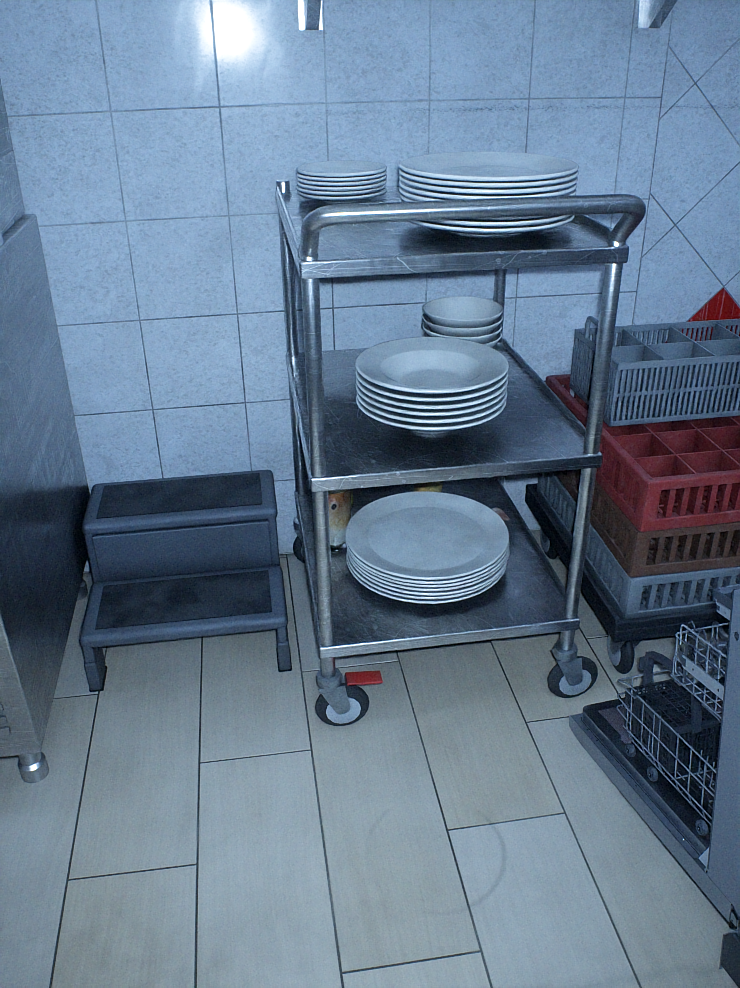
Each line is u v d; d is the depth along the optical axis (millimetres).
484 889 1259
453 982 1133
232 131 1596
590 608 1862
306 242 1090
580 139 1701
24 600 1299
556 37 1600
